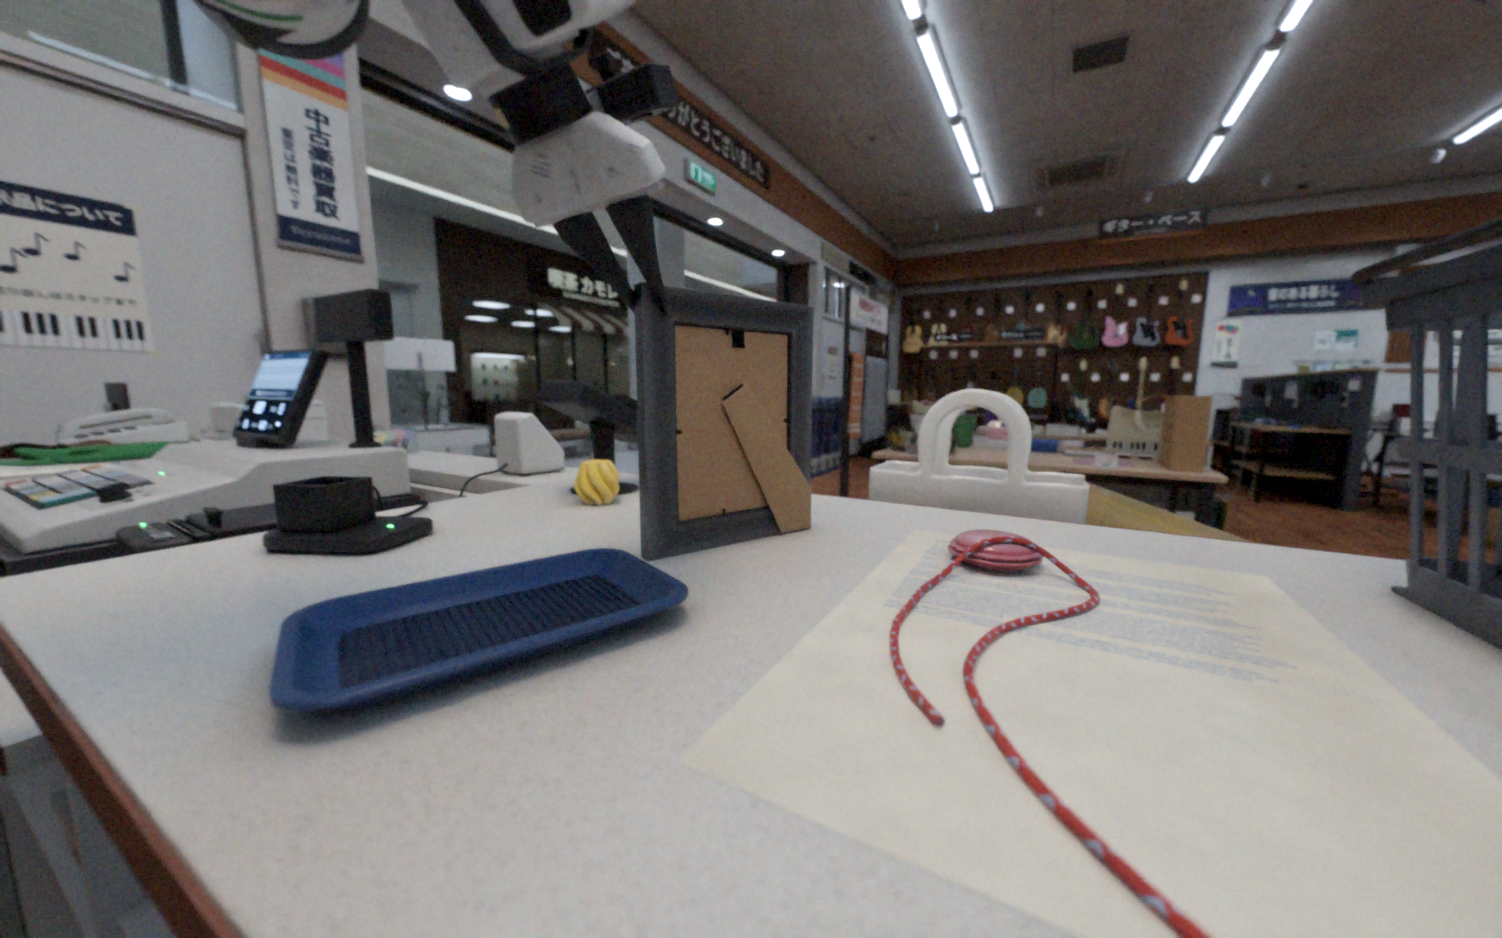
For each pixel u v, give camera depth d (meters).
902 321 9.888
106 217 1.754
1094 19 3.680
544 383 0.725
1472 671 0.293
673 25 3.780
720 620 0.349
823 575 0.436
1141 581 0.428
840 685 0.272
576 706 0.253
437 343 3.468
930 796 0.198
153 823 0.185
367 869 0.166
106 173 1.748
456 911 0.153
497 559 0.469
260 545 0.503
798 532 0.567
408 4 0.293
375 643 0.302
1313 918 0.153
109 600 0.372
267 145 2.053
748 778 0.207
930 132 5.302
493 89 0.322
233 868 0.166
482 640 0.307
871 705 0.255
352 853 0.172
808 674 0.283
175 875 0.164
